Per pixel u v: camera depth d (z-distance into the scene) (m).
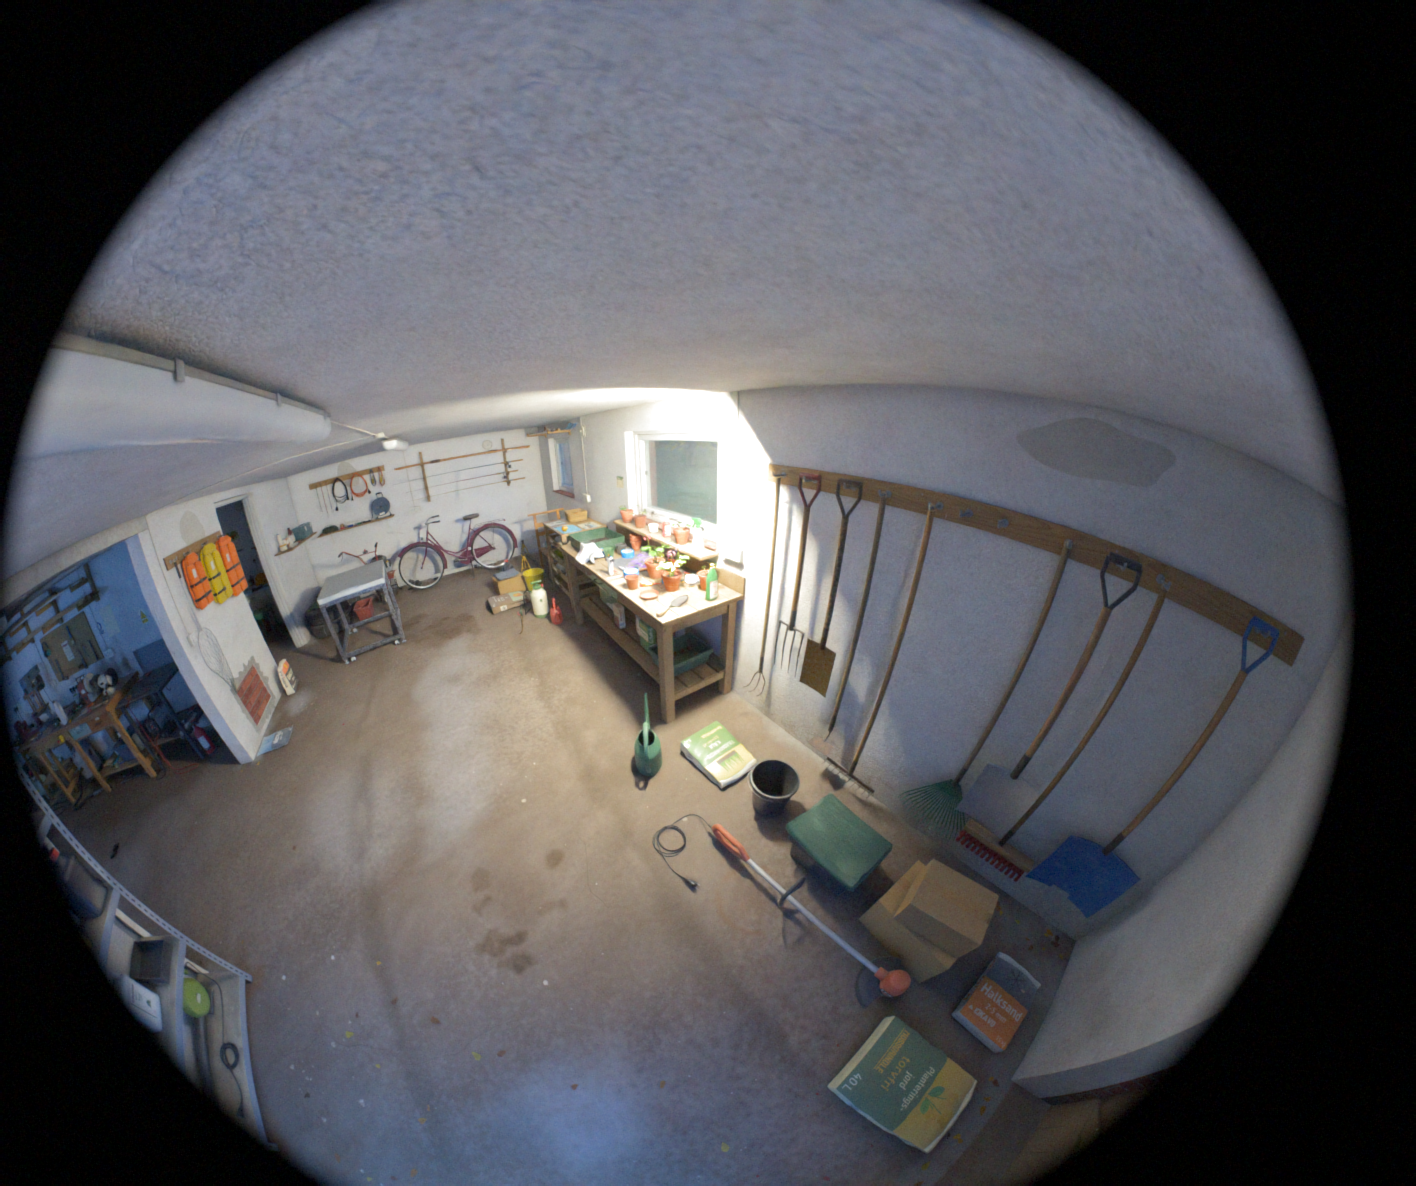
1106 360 0.320
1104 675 0.783
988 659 1.181
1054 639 0.938
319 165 0.070
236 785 1.548
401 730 2.358
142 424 0.124
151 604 1.057
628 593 2.436
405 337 0.474
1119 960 0.407
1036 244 0.158
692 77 0.084
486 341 0.623
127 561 1.126
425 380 0.845
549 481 5.498
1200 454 0.368
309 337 0.321
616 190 0.208
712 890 1.463
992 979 0.765
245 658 2.095
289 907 1.002
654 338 0.766
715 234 0.294
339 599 2.901
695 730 2.445
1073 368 0.431
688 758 2.197
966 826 1.213
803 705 2.185
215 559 1.755
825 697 2.012
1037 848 1.016
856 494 1.499
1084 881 0.755
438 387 0.989
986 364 0.629
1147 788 0.614
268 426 0.441
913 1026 0.751
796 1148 0.412
